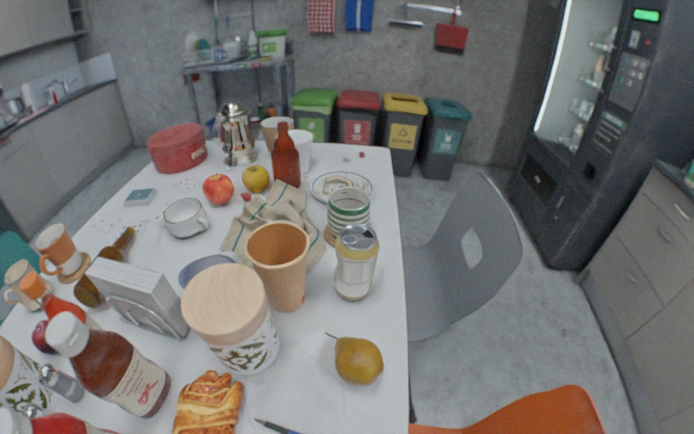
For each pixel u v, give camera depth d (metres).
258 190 0.682
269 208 0.581
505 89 1.909
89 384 0.189
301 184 0.731
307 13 1.795
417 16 1.692
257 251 0.403
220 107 2.414
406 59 1.933
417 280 0.834
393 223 0.606
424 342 1.095
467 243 1.575
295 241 0.413
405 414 0.300
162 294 0.328
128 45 2.014
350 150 0.895
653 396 0.519
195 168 0.817
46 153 1.624
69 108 1.776
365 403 0.316
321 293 0.462
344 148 0.907
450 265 0.753
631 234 0.865
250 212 0.593
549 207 1.376
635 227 0.842
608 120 0.855
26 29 1.176
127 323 0.390
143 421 0.270
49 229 0.429
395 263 0.514
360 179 0.726
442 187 2.068
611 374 0.792
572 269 1.352
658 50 0.482
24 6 1.059
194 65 1.905
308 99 1.853
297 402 0.318
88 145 2.098
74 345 0.175
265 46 1.755
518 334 1.071
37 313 0.371
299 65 2.089
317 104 1.855
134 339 0.370
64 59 1.906
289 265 0.339
